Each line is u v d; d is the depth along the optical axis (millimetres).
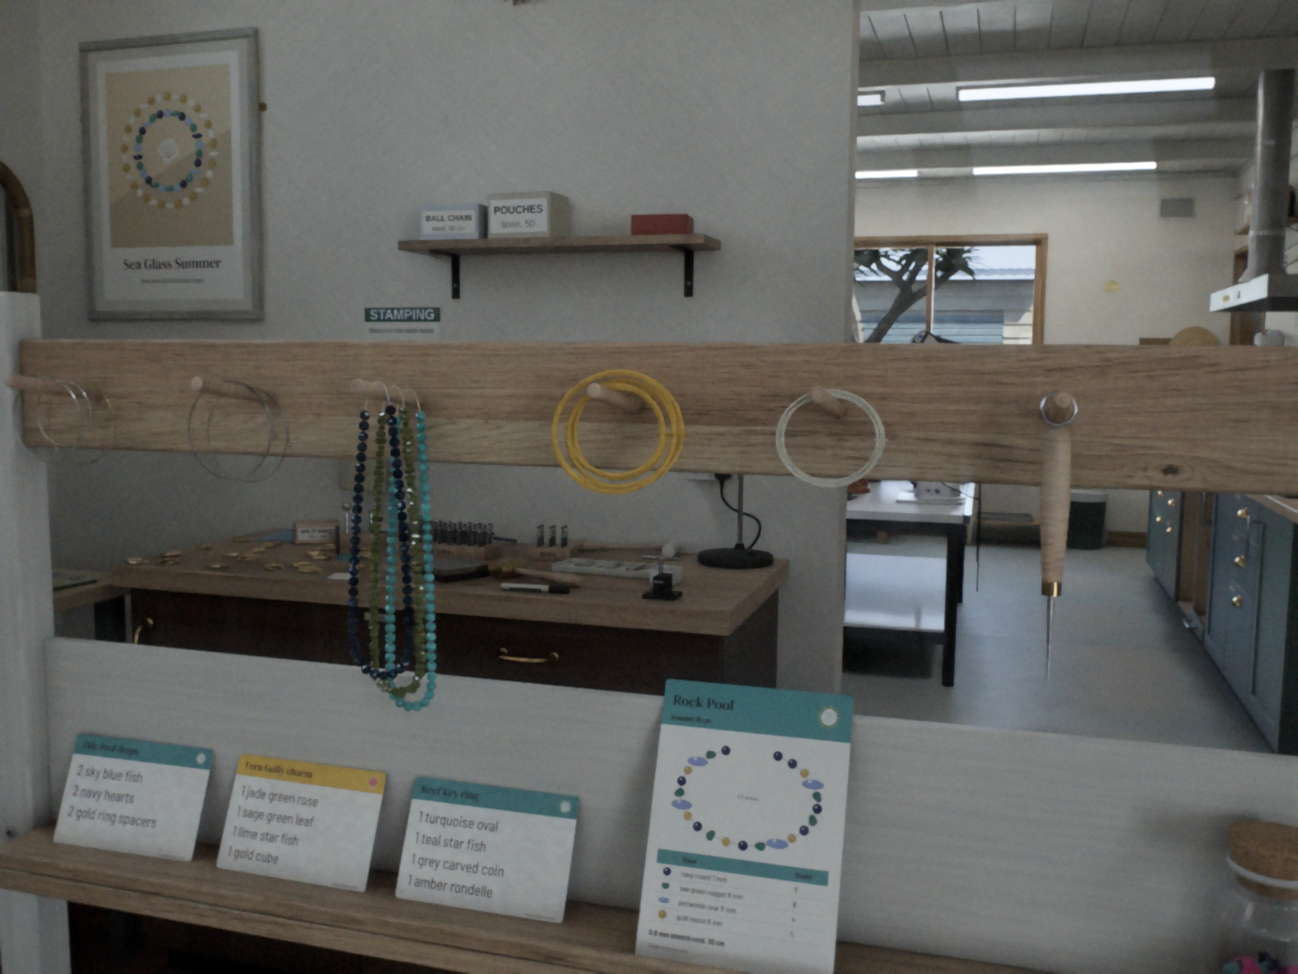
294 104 2836
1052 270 8719
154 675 769
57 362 756
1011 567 7779
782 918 616
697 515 2638
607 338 2660
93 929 2731
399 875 700
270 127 2861
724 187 2549
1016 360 583
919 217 8962
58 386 712
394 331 2812
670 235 2441
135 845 754
